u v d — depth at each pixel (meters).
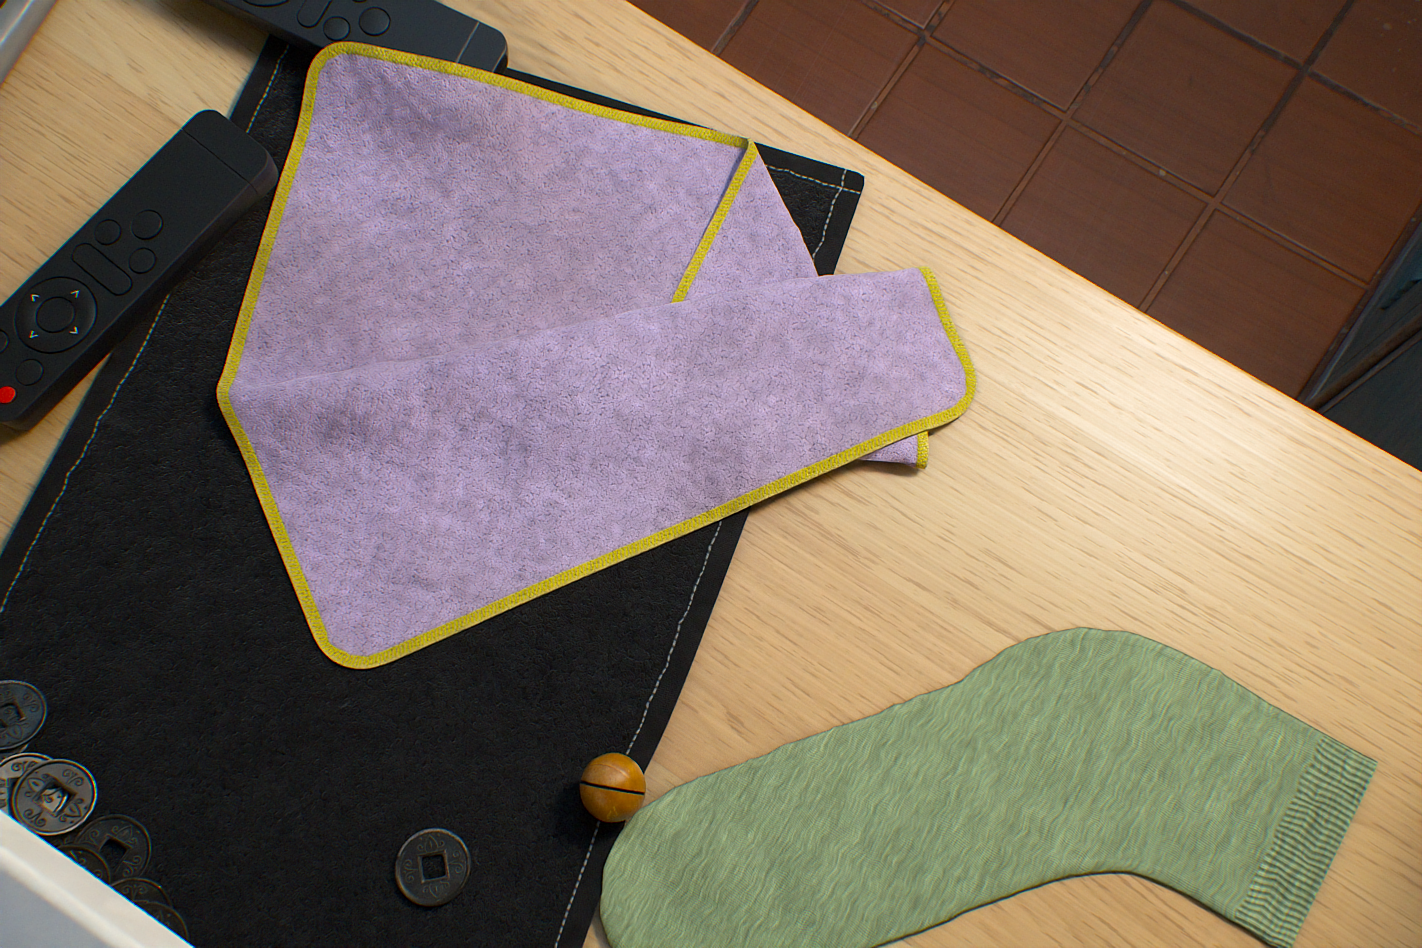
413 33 0.651
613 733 0.594
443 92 0.640
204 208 0.629
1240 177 1.465
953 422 0.631
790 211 0.649
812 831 0.587
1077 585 0.613
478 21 0.652
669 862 0.583
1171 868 0.583
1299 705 0.601
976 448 0.628
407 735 0.594
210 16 0.678
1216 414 0.631
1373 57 1.494
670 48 0.674
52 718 0.597
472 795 0.588
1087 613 0.610
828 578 0.614
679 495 0.615
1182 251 1.449
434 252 0.643
